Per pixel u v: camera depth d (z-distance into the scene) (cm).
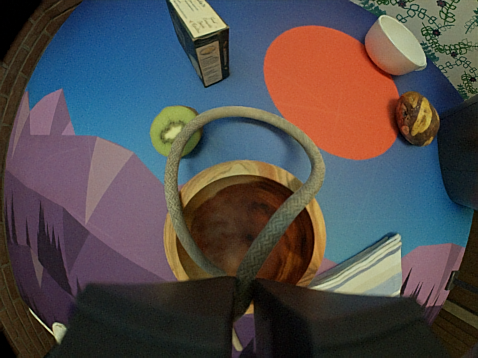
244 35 18.7
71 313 15.6
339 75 21.3
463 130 18.1
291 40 19.8
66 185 15.6
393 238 22.2
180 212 12.6
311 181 11.8
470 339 51.7
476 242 90.0
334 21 20.6
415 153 24.4
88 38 12.8
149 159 18.2
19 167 11.2
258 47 19.2
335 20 20.7
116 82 16.1
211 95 18.9
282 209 10.2
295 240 18.3
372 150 22.7
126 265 18.2
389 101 23.0
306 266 15.7
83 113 15.3
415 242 25.7
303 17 19.8
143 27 15.6
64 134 14.7
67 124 14.7
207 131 19.2
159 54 17.0
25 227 12.5
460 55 17.1
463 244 30.9
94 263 17.1
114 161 17.3
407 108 18.5
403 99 18.9
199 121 14.1
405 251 25.3
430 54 23.8
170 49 17.2
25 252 12.2
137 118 17.4
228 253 19.2
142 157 18.0
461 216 29.4
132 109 17.2
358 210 22.8
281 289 5.6
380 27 14.8
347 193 22.4
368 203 23.1
